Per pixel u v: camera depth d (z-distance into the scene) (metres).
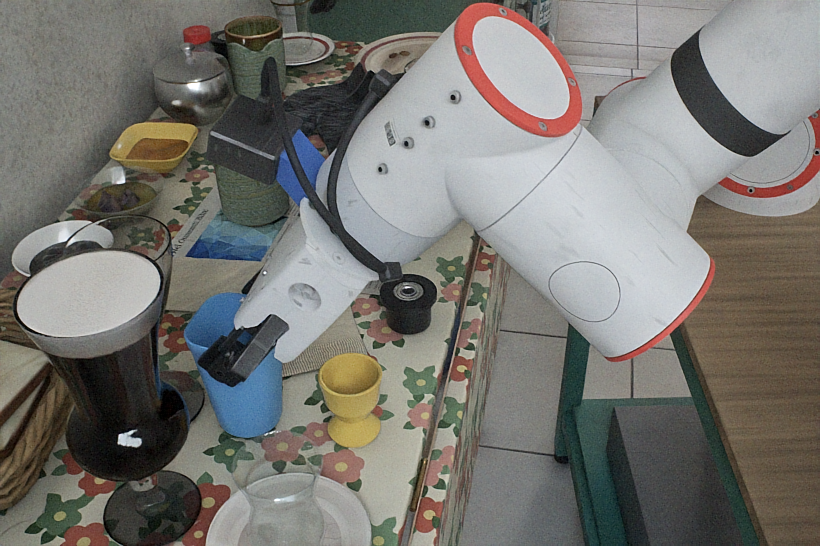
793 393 0.771
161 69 1.077
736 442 0.727
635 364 1.843
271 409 0.688
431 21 1.616
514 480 1.608
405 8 1.611
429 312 0.795
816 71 0.455
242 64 1.125
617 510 1.366
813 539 0.650
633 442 1.341
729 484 0.735
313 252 0.526
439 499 0.677
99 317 0.507
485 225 0.466
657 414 1.386
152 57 1.154
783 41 0.453
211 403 0.690
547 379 1.813
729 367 0.798
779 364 0.800
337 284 0.527
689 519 1.227
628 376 1.816
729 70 0.475
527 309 1.990
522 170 0.443
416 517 0.665
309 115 1.118
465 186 0.454
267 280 0.551
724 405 0.761
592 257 0.451
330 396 0.661
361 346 0.781
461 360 0.799
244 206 0.905
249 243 0.910
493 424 1.718
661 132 0.509
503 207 0.451
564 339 1.908
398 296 0.787
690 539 1.201
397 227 0.491
